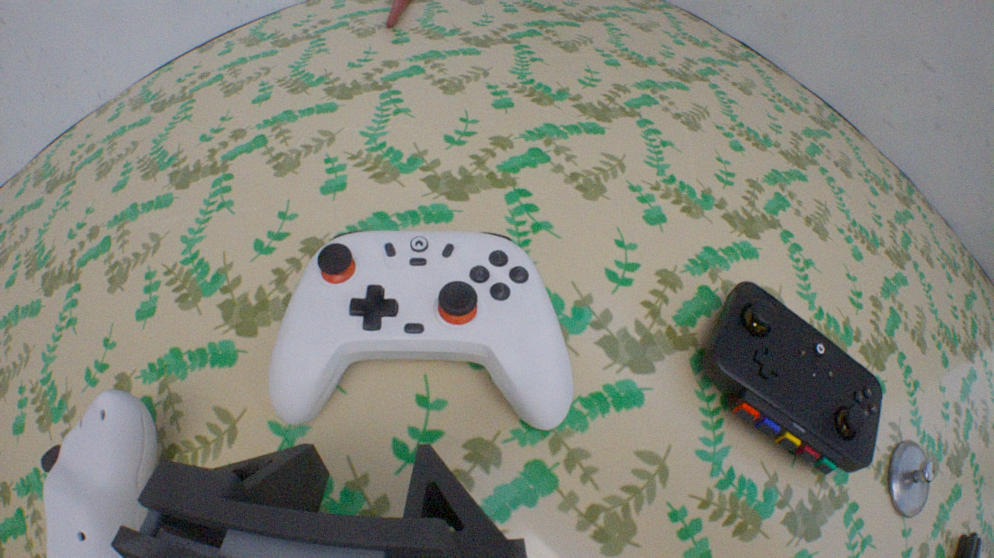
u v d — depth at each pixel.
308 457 0.127
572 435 0.228
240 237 0.272
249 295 0.249
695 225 0.325
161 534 0.073
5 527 0.112
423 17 0.477
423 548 0.071
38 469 0.146
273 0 0.469
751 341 0.237
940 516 0.195
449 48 0.432
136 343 0.216
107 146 0.315
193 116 0.343
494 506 0.203
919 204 0.437
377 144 0.334
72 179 0.286
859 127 0.508
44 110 0.283
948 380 0.272
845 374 0.231
